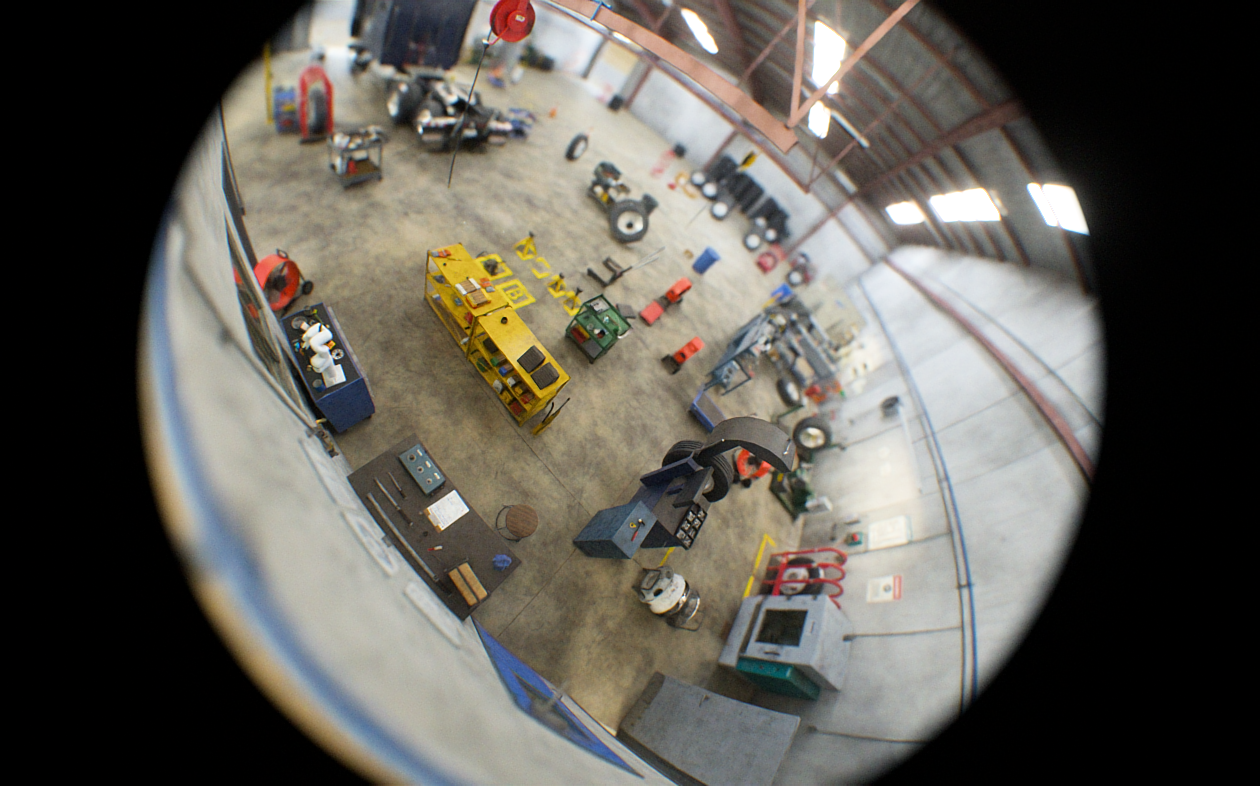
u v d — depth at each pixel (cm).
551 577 304.8
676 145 1818.4
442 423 327.8
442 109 511.9
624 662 284.9
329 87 332.4
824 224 1746.1
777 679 260.3
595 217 765.3
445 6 431.9
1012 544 200.0
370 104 523.7
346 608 50.6
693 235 1102.7
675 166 1664.5
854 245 1689.7
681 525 321.8
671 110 1906.9
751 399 723.2
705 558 423.7
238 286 118.1
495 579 208.3
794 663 255.2
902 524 389.9
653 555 384.3
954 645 176.8
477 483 317.2
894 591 308.8
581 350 504.4
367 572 86.8
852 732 178.7
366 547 110.0
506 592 271.8
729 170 1851.8
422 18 425.6
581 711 193.2
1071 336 251.8
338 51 570.5
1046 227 298.1
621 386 512.3
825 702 240.4
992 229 530.6
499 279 483.8
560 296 541.8
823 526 540.7
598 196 803.7
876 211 1505.7
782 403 810.8
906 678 191.8
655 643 315.4
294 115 371.7
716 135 1844.7
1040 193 245.9
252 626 14.0
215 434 37.1
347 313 314.3
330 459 167.6
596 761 80.5
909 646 224.3
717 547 446.1
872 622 296.4
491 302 339.7
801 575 418.9
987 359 447.0
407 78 480.0
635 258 759.8
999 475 283.3
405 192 458.9
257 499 43.2
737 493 533.0
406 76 506.2
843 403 851.6
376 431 280.0
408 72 511.2
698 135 1910.9
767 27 702.9
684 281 678.3
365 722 15.6
